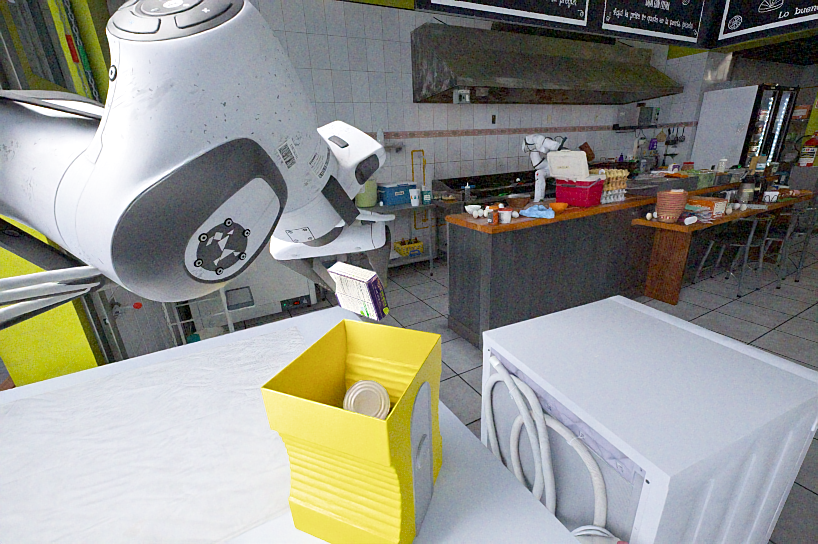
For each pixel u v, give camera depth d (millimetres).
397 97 4020
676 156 6136
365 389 593
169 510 661
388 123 4055
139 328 1732
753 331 2751
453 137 4496
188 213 187
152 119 179
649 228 3179
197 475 730
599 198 2797
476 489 673
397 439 474
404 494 522
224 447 797
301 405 486
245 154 206
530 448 1050
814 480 1572
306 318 1392
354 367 711
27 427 886
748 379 896
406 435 506
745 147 5394
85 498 692
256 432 835
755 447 779
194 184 189
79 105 228
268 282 3253
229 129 202
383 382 689
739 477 805
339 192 297
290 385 566
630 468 739
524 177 5092
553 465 964
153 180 181
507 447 1171
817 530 1378
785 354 2454
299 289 3409
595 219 2787
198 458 771
